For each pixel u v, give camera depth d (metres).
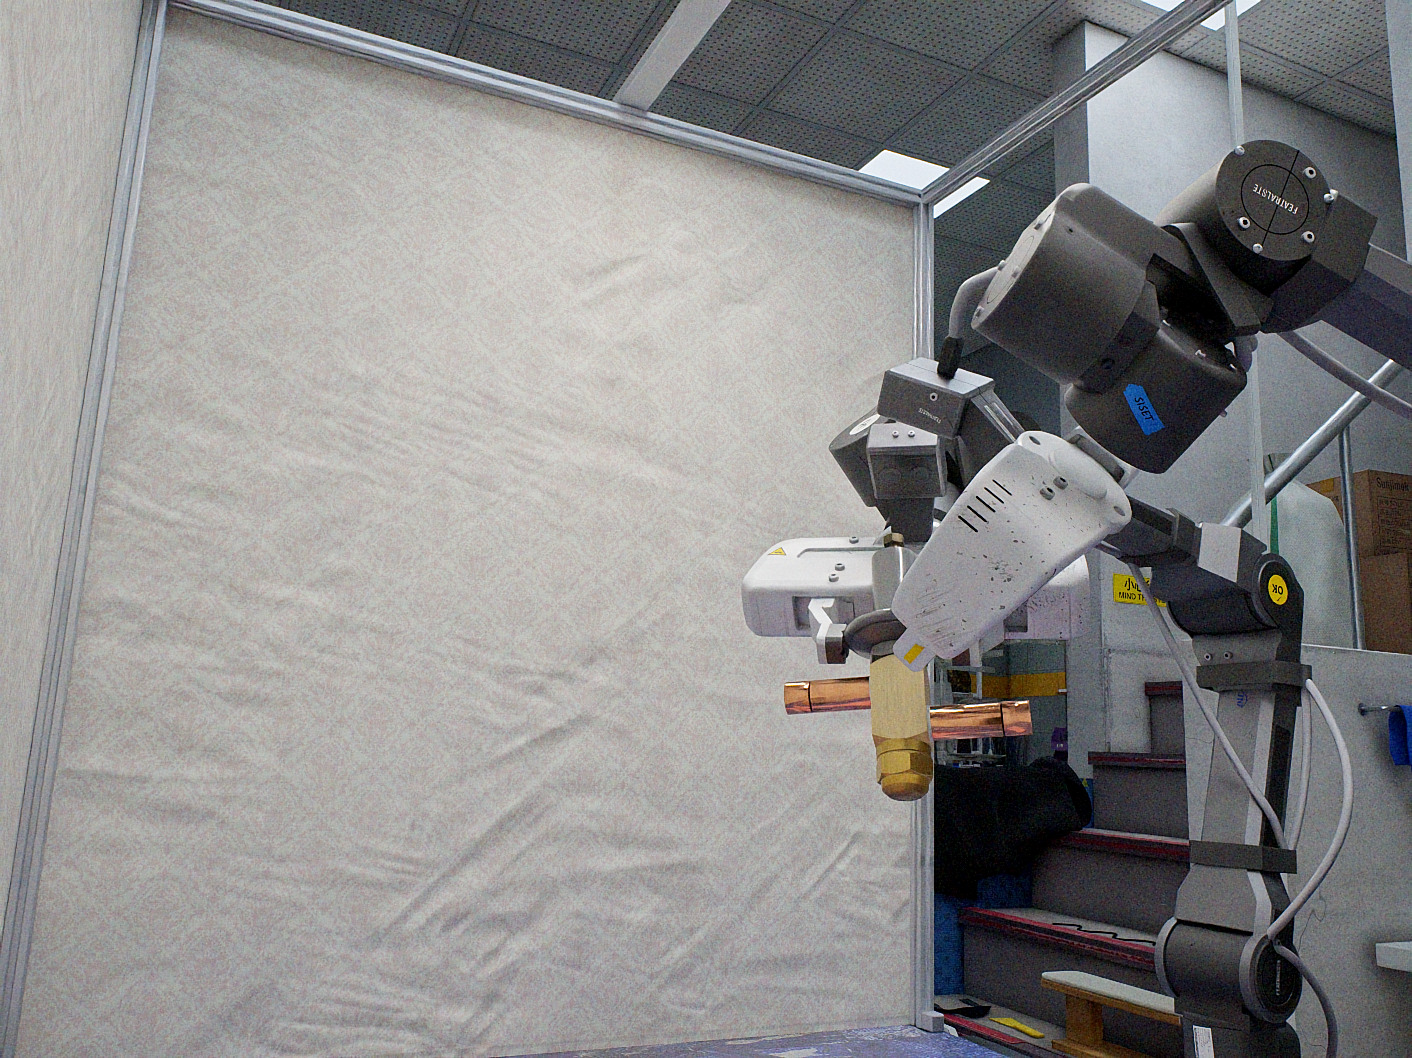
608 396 1.233
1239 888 0.843
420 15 4.082
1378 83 4.267
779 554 0.710
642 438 1.242
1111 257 0.466
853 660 1.310
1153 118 4.029
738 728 1.235
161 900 0.979
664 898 1.169
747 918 1.204
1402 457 4.319
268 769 1.031
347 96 1.163
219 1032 0.981
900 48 4.160
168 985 0.971
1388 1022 2.156
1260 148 0.483
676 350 1.277
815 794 1.262
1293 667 0.877
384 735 1.078
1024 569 0.451
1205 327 0.500
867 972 1.254
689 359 1.282
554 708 1.152
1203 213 0.484
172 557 1.025
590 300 1.242
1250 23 3.950
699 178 1.327
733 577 1.262
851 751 1.290
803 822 1.250
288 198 1.121
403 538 1.115
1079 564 0.635
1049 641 3.786
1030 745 11.232
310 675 1.059
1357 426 4.235
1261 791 0.864
